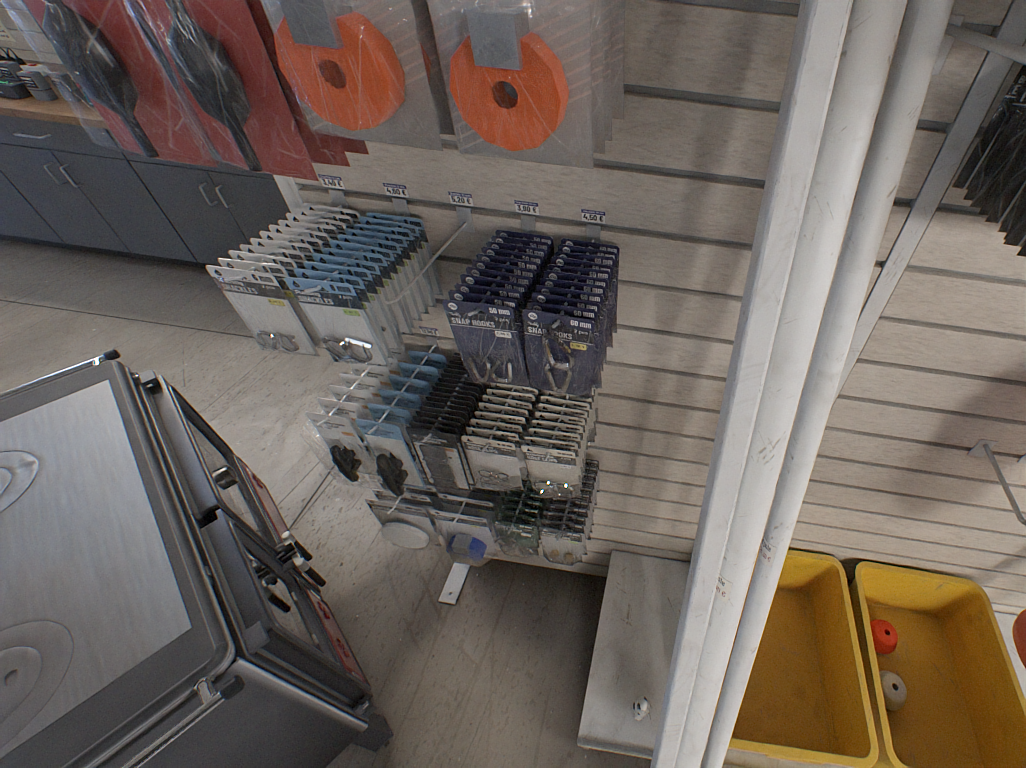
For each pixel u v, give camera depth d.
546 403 0.856
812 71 0.353
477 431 0.786
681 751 0.800
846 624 1.178
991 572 1.259
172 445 1.118
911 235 0.651
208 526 0.990
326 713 1.053
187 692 0.739
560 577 1.658
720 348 0.840
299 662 0.973
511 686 1.422
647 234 0.713
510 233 0.705
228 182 2.243
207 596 0.825
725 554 0.625
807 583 1.369
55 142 2.216
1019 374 0.794
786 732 1.159
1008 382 0.816
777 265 0.412
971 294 0.703
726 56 0.537
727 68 0.545
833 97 0.410
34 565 0.834
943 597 1.316
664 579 1.404
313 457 1.922
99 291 2.537
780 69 0.539
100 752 0.676
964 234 0.643
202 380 2.160
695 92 0.578
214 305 2.525
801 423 0.601
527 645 1.502
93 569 0.837
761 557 0.698
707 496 0.542
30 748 0.667
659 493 1.202
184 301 2.530
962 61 0.512
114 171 2.284
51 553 0.850
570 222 0.721
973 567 1.261
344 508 1.778
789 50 0.526
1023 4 0.473
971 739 1.177
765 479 0.561
